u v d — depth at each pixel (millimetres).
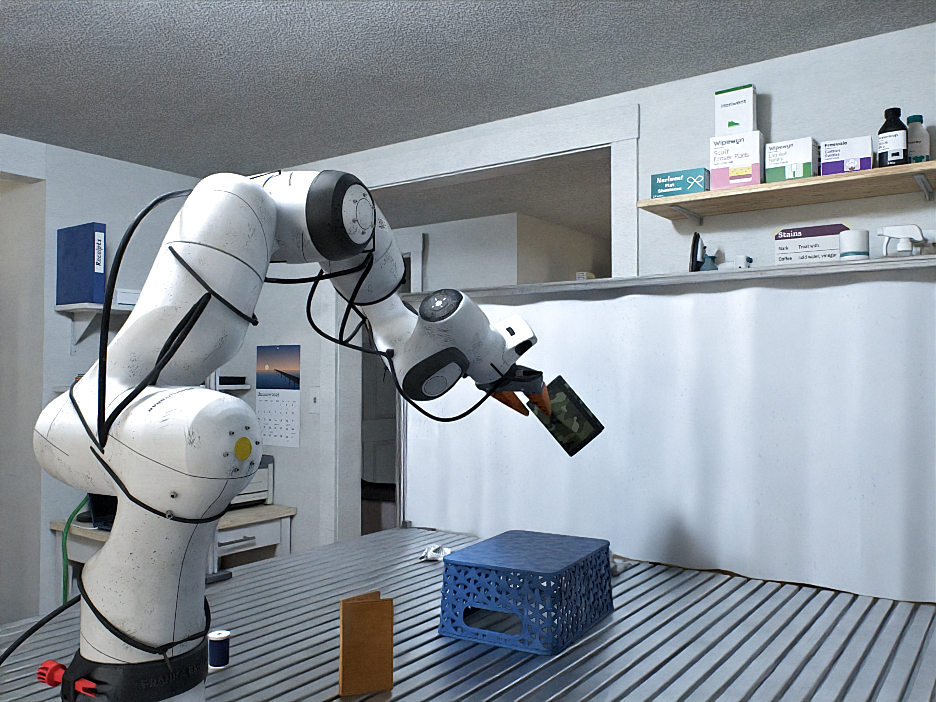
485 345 1253
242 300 804
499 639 1153
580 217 4473
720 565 1601
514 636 1140
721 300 1598
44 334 3005
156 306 763
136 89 2439
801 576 1499
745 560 1546
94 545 2862
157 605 714
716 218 2279
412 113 2665
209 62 2225
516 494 1881
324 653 1124
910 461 1390
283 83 2387
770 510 1523
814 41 2079
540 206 4174
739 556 1561
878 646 1154
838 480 1458
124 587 705
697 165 2316
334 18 1946
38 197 3050
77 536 2933
